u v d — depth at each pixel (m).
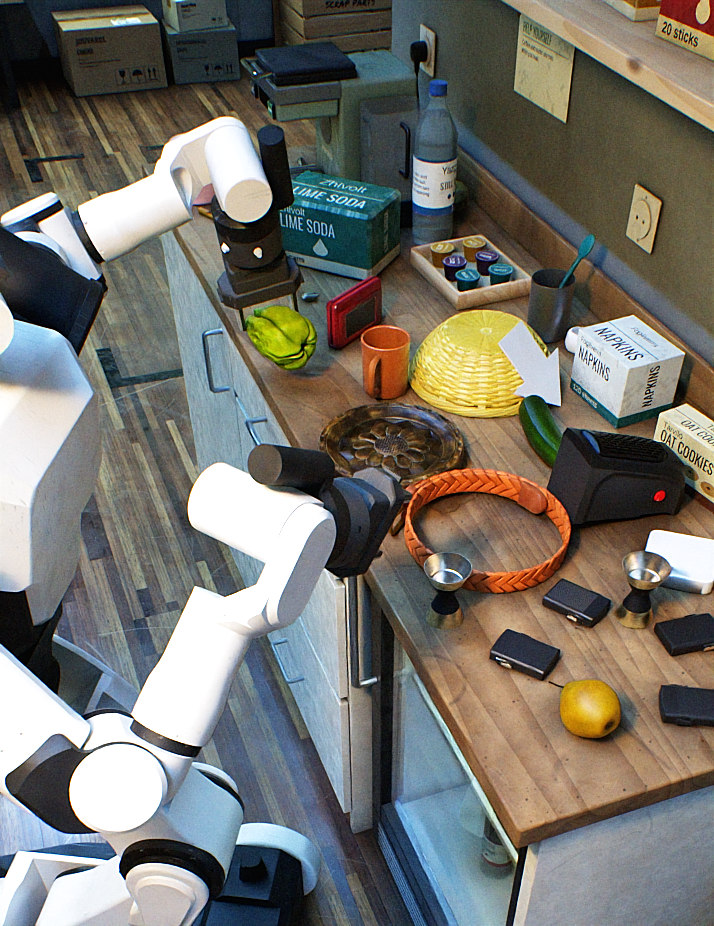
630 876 1.207
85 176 4.432
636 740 1.102
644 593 1.195
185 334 2.348
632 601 1.211
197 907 1.361
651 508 1.358
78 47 4.963
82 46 4.966
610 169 1.639
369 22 5.301
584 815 1.044
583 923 1.253
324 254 1.838
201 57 5.212
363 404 1.564
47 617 1.042
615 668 1.178
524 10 1.357
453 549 1.324
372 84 1.895
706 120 1.081
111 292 3.715
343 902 1.979
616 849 1.144
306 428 1.516
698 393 1.547
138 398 3.231
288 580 0.847
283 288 1.471
